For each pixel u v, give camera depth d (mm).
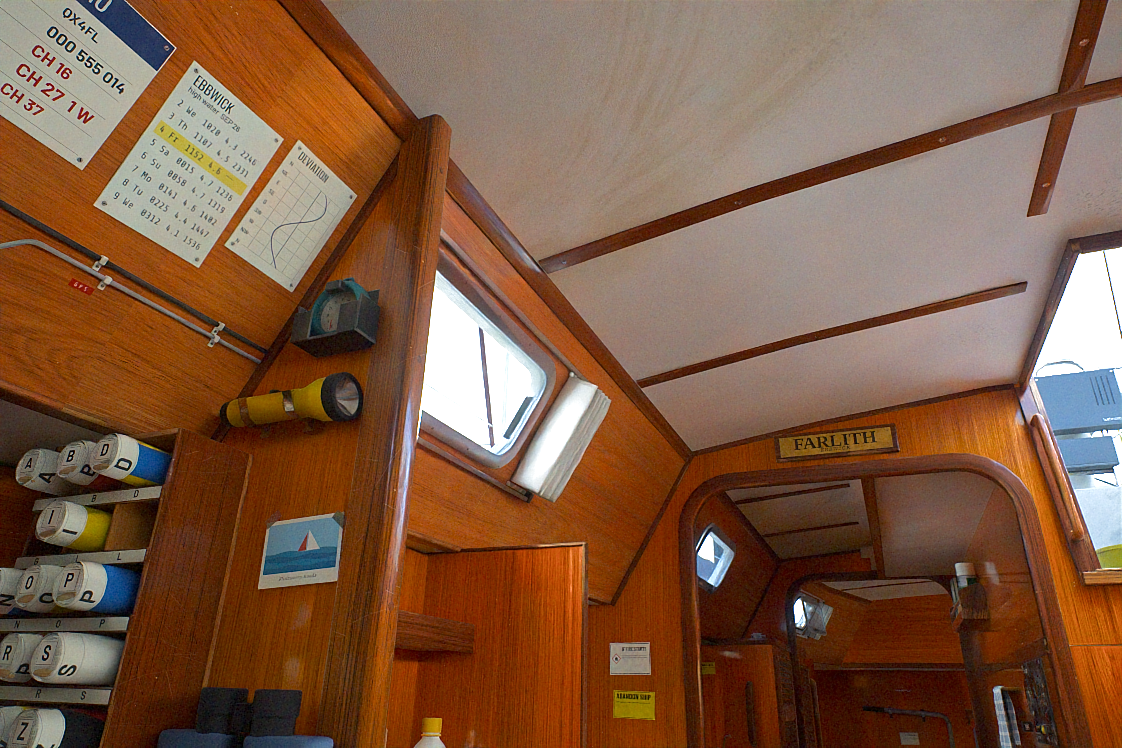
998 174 1174
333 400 772
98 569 689
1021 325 1651
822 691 5923
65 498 794
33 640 685
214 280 826
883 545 2912
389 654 707
